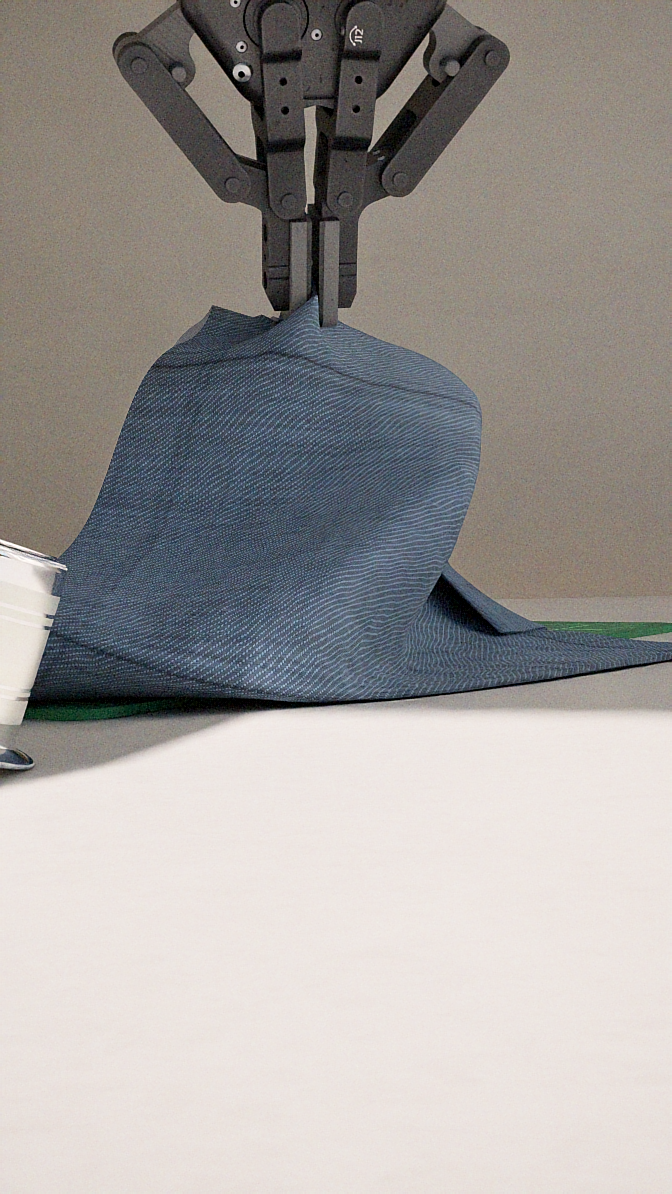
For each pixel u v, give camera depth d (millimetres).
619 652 586
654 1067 170
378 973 209
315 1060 177
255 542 536
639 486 1087
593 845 279
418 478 554
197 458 567
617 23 1074
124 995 205
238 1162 150
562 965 209
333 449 567
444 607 631
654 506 1084
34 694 495
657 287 1074
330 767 377
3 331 1277
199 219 1204
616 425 1091
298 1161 150
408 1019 190
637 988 197
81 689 490
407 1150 151
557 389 1105
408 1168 147
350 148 576
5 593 377
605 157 1082
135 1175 148
